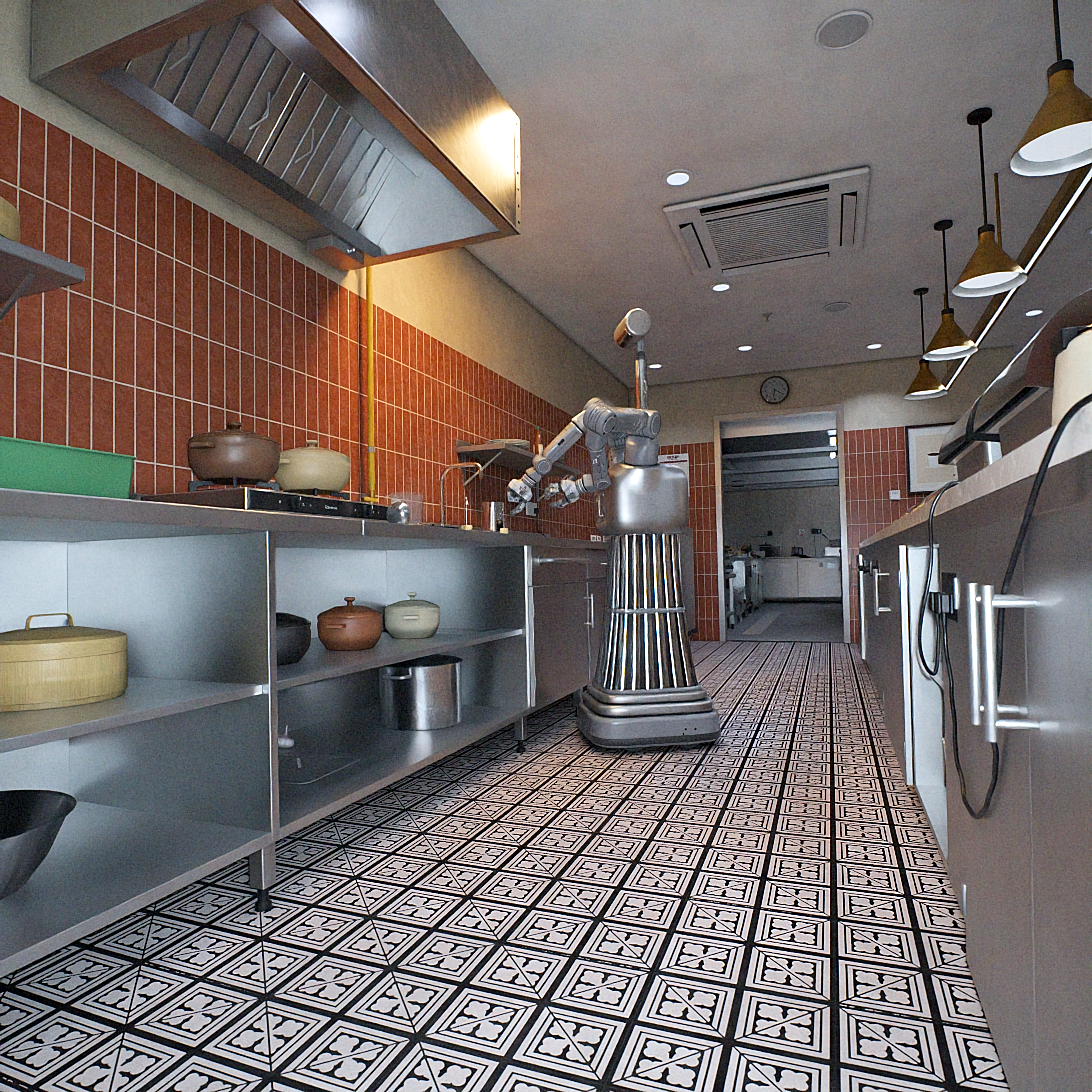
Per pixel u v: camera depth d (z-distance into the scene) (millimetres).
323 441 2769
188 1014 1160
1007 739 840
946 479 6054
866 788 2264
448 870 1720
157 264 2086
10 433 1689
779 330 5435
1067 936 629
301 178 2428
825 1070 1000
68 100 1823
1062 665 631
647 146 3002
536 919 1468
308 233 2606
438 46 2108
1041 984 712
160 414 2084
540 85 2601
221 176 2210
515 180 2620
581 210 3539
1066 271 4368
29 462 1278
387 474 3168
